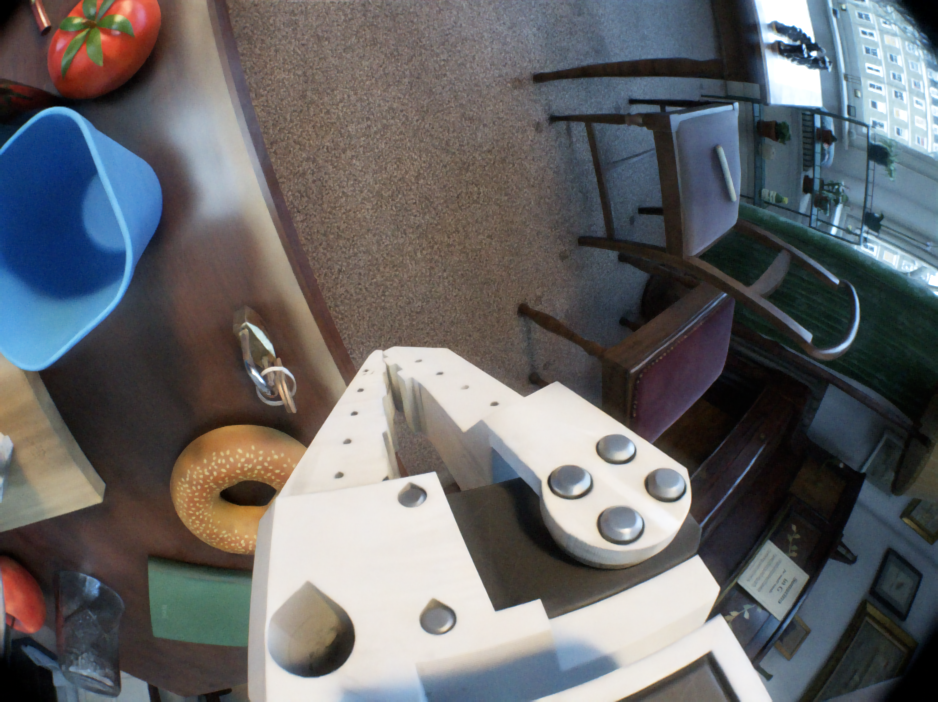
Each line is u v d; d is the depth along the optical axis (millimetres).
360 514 53
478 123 954
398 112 844
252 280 184
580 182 1203
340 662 51
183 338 174
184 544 215
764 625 802
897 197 1011
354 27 691
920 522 721
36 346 69
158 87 116
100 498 155
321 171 820
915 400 778
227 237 168
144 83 111
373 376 102
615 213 1342
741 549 1090
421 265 1053
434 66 827
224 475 180
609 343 1632
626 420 987
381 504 55
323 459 73
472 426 71
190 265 163
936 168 667
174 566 207
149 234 110
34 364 64
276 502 55
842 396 1234
